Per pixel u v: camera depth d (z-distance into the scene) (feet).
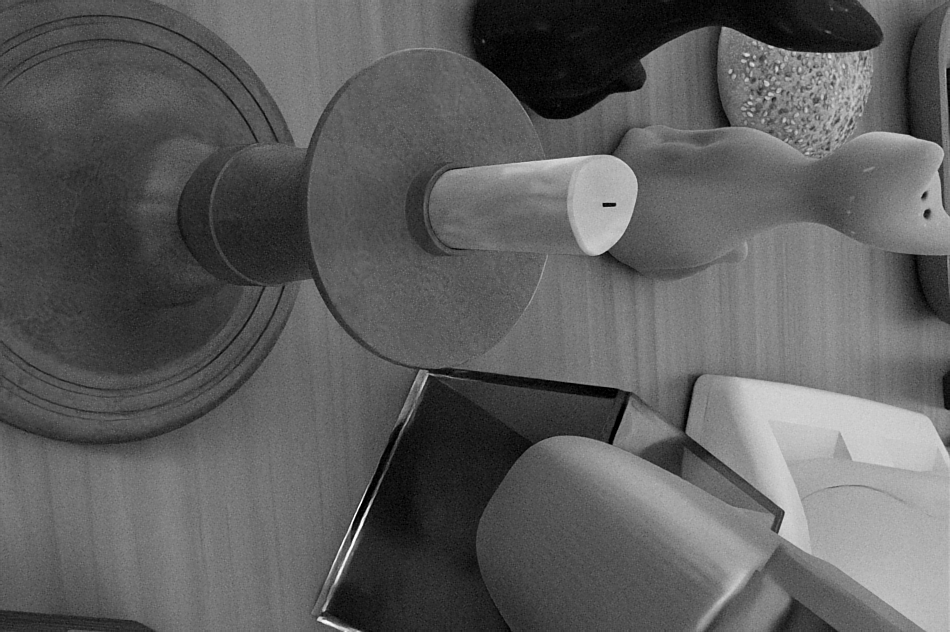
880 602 0.337
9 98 0.814
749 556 0.332
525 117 0.640
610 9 1.029
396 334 0.589
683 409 1.371
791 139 1.356
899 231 1.048
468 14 1.127
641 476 0.366
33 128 0.810
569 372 1.241
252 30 0.973
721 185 1.153
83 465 0.894
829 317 1.568
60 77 0.835
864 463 1.301
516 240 0.543
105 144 0.802
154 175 0.766
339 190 0.562
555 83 1.089
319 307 1.030
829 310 1.567
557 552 0.362
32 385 0.835
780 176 1.124
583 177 0.512
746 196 1.140
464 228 0.565
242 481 0.987
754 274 1.451
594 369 1.267
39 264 0.804
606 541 0.352
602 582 0.347
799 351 1.525
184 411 0.915
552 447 0.392
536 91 1.115
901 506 1.204
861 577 1.216
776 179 1.126
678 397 1.364
